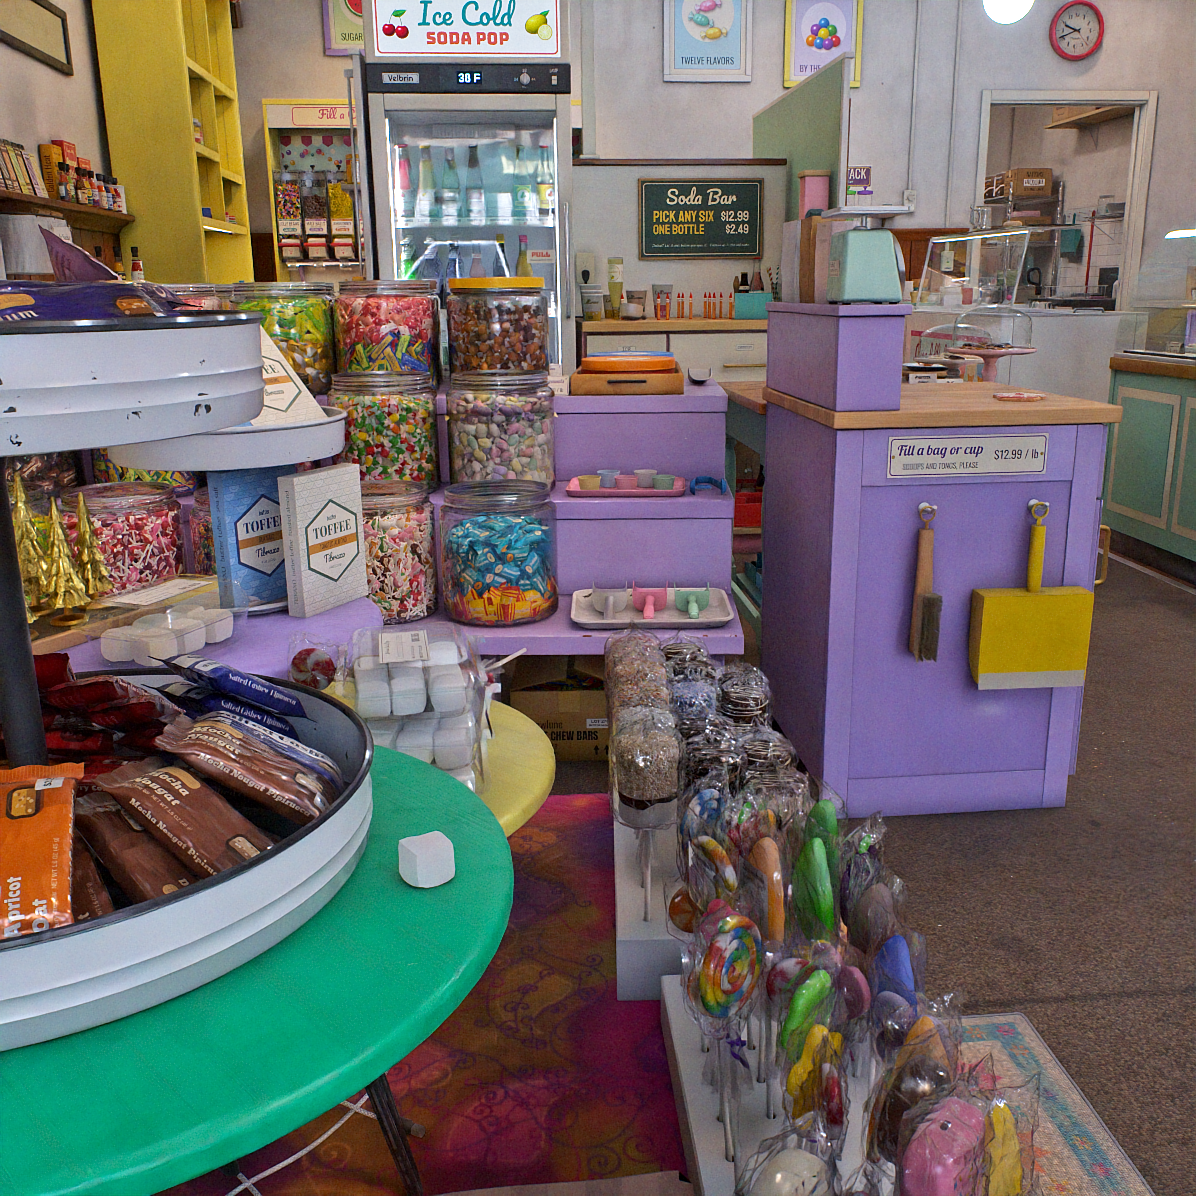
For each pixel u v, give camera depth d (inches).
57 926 20.42
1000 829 87.02
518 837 50.78
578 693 98.96
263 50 259.11
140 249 204.41
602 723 99.70
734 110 271.97
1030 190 374.76
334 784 27.30
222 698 29.00
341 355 102.84
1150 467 162.02
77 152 188.21
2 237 147.08
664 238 185.85
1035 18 273.01
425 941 23.43
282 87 261.45
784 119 188.66
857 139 276.34
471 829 28.27
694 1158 29.74
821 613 86.42
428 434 95.05
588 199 183.63
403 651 36.63
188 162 201.47
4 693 25.29
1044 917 74.87
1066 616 83.85
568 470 101.12
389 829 28.32
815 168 171.48
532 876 47.38
